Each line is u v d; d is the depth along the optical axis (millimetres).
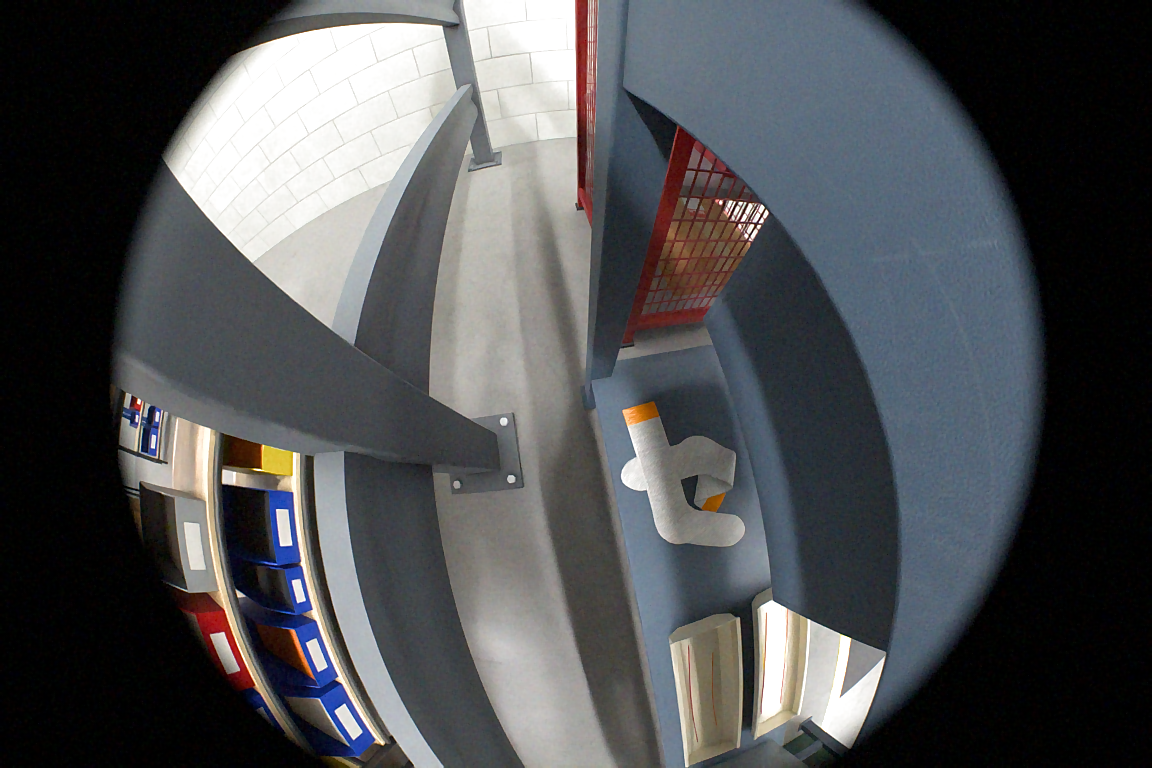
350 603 133
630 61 76
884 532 95
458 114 625
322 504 168
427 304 433
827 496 165
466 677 200
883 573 83
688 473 466
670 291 735
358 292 257
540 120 1218
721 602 367
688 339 801
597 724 347
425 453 315
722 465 461
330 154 904
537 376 760
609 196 174
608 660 458
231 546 251
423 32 498
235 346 77
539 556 582
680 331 812
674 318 701
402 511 267
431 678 161
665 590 387
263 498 375
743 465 472
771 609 341
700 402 523
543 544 594
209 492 176
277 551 319
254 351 94
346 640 113
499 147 1338
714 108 50
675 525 429
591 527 611
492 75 875
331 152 897
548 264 914
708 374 545
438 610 238
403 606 195
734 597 368
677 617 362
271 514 352
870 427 124
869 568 99
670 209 359
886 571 81
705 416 512
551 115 1197
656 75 66
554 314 835
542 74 930
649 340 800
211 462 206
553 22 628
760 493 272
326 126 726
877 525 104
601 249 228
